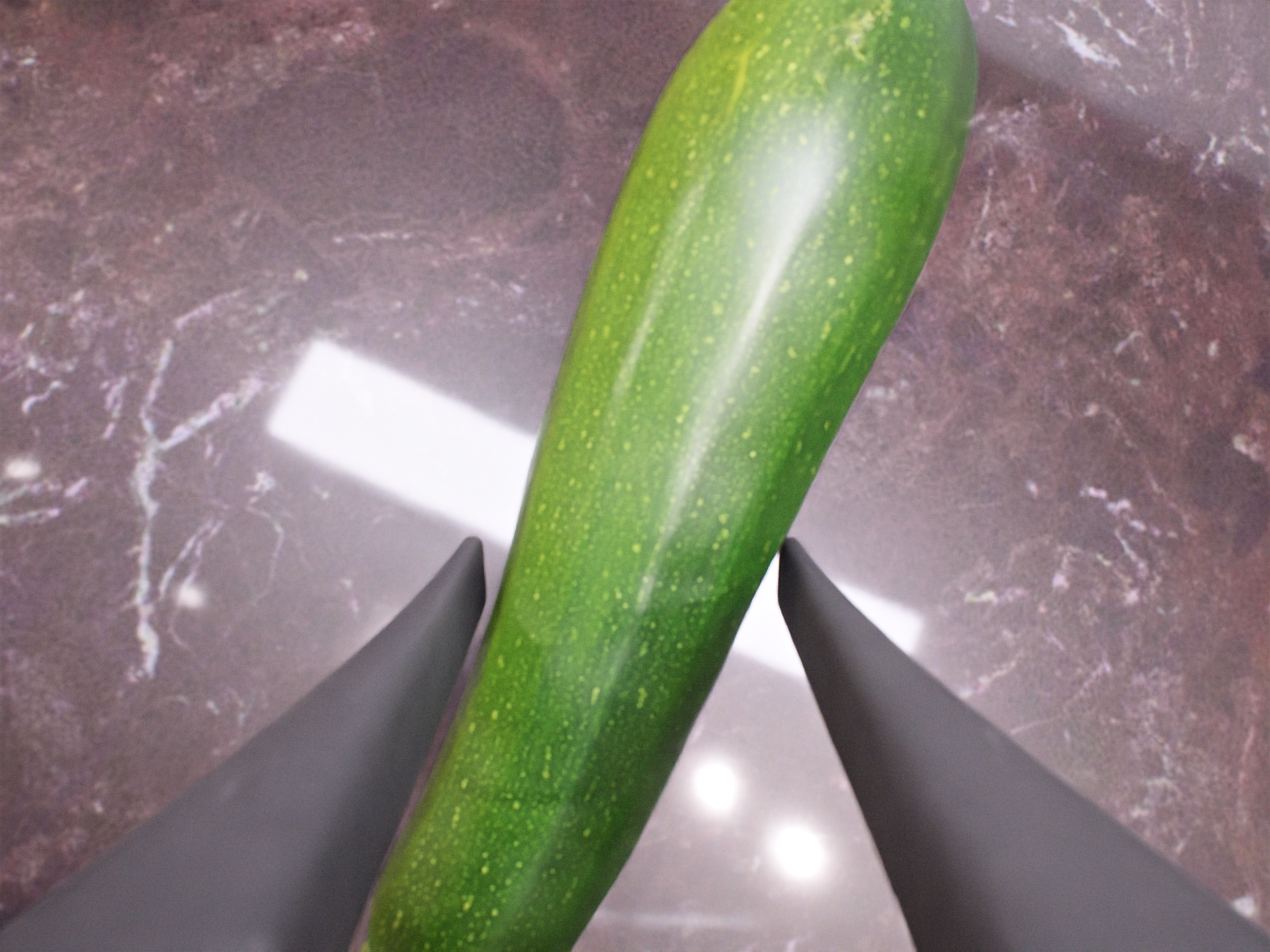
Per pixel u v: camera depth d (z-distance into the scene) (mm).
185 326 193
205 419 191
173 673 182
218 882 63
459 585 125
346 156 204
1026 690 203
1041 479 212
